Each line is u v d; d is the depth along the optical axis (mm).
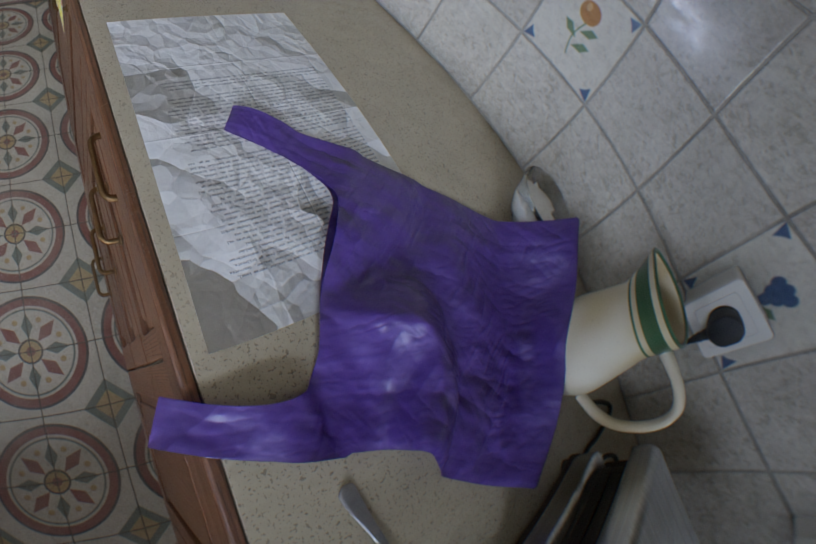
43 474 703
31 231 1213
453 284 258
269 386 224
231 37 505
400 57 517
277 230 315
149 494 678
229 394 222
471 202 333
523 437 126
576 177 266
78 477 706
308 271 288
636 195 159
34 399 851
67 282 1104
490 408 165
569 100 279
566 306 169
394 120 419
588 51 240
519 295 236
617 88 197
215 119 402
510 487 98
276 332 253
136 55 465
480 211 324
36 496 655
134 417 834
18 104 1591
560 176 295
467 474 129
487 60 418
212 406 209
